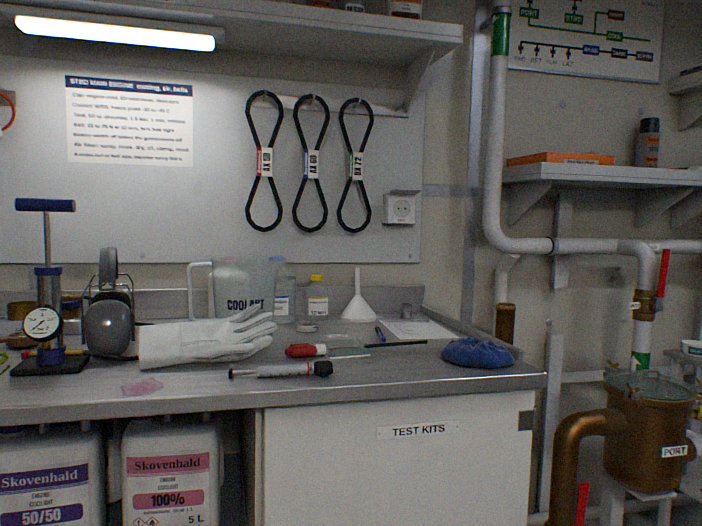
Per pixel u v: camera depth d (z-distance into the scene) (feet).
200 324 3.303
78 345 3.549
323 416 2.920
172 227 4.419
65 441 3.152
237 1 3.658
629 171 4.627
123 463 3.282
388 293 4.970
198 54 4.360
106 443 3.792
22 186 4.104
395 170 4.862
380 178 4.834
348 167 4.605
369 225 4.856
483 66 5.003
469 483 3.208
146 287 4.456
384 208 4.808
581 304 5.589
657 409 3.778
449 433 3.134
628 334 5.789
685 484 4.649
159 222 4.389
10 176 4.076
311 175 4.523
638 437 3.851
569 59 5.206
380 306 4.963
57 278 2.965
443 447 3.134
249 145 4.506
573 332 5.602
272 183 4.459
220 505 3.666
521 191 5.011
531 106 5.187
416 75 4.531
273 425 2.852
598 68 5.300
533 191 4.820
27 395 2.588
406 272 5.042
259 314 3.395
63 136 4.138
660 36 5.444
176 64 4.326
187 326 3.273
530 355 5.497
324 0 4.084
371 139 4.772
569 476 3.830
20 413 2.451
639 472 3.864
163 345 3.099
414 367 3.213
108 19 3.651
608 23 5.273
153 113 4.284
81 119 4.156
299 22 3.779
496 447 3.229
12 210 4.104
